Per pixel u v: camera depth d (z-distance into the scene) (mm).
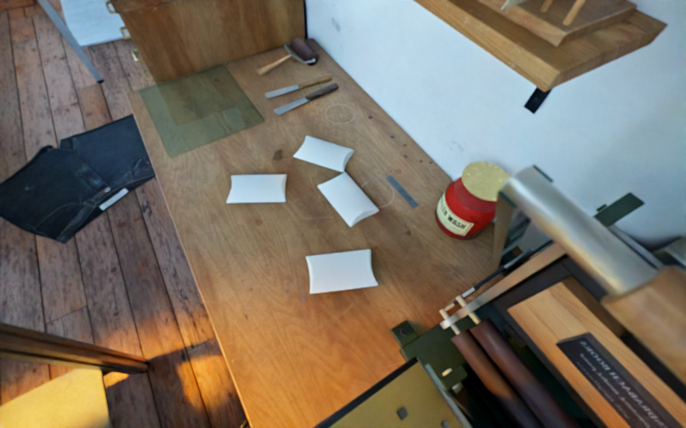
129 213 1603
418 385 359
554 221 141
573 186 491
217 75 919
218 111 838
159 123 812
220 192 700
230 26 901
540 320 355
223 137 788
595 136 434
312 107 851
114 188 1673
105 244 1510
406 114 780
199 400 1178
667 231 410
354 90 891
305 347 534
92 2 2244
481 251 633
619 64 379
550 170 512
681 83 342
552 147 493
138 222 1576
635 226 440
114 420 1143
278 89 889
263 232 649
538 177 148
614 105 401
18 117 1956
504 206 169
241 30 925
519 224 214
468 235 624
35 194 1646
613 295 132
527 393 376
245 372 513
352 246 635
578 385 348
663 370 258
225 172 730
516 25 327
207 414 1162
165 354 1260
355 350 533
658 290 116
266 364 520
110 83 2144
